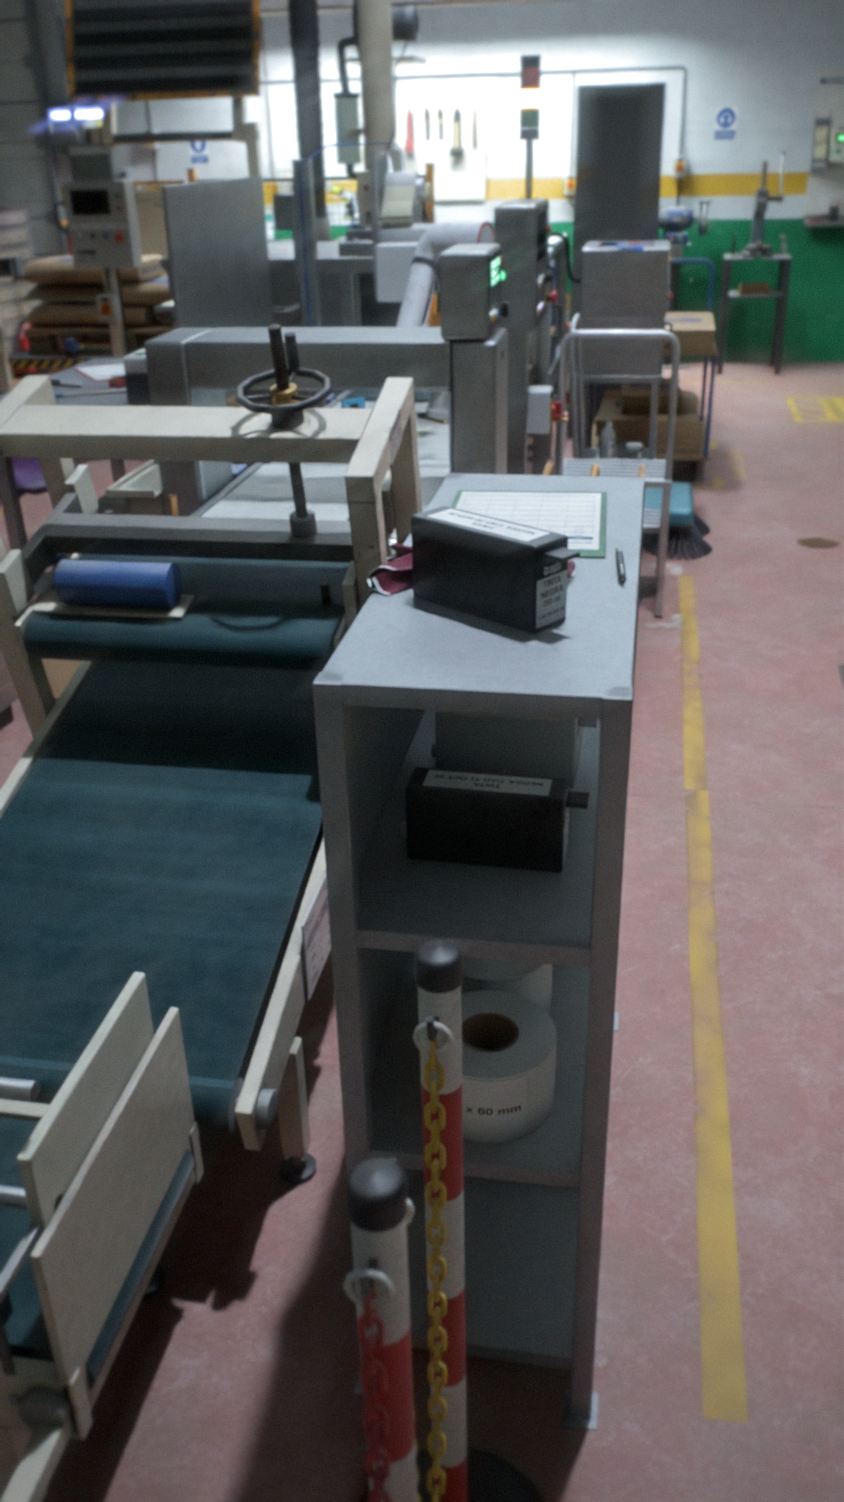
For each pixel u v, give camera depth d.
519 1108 1.489
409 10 6.945
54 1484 1.592
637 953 2.592
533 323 3.497
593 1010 1.344
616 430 6.006
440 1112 1.128
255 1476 1.595
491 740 1.627
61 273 6.805
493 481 1.925
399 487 2.400
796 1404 1.666
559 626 1.348
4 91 9.234
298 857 2.116
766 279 8.932
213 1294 1.849
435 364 3.026
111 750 2.376
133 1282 1.514
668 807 3.150
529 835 1.432
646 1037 2.351
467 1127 1.502
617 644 1.297
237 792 2.257
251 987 1.903
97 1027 1.864
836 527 5.325
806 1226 1.936
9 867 2.145
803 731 3.529
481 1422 1.654
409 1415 0.959
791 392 8.086
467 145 8.872
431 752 1.684
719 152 8.623
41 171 9.447
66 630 2.281
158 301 6.789
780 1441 1.620
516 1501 1.512
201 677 2.541
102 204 6.288
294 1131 2.001
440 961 1.083
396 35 7.014
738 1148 2.088
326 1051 2.337
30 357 6.964
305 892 2.055
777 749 3.430
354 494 2.036
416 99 8.798
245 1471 1.601
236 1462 1.612
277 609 2.286
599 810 1.231
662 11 8.309
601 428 6.011
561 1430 1.641
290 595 2.326
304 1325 1.797
